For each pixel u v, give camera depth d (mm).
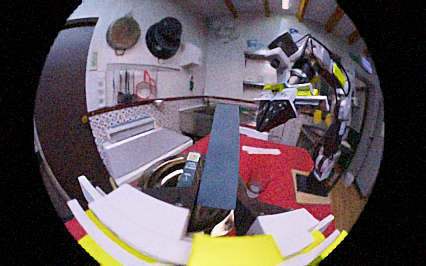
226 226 182
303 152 596
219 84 1703
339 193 481
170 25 694
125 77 662
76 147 379
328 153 213
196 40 1327
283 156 576
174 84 1242
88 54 292
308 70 138
